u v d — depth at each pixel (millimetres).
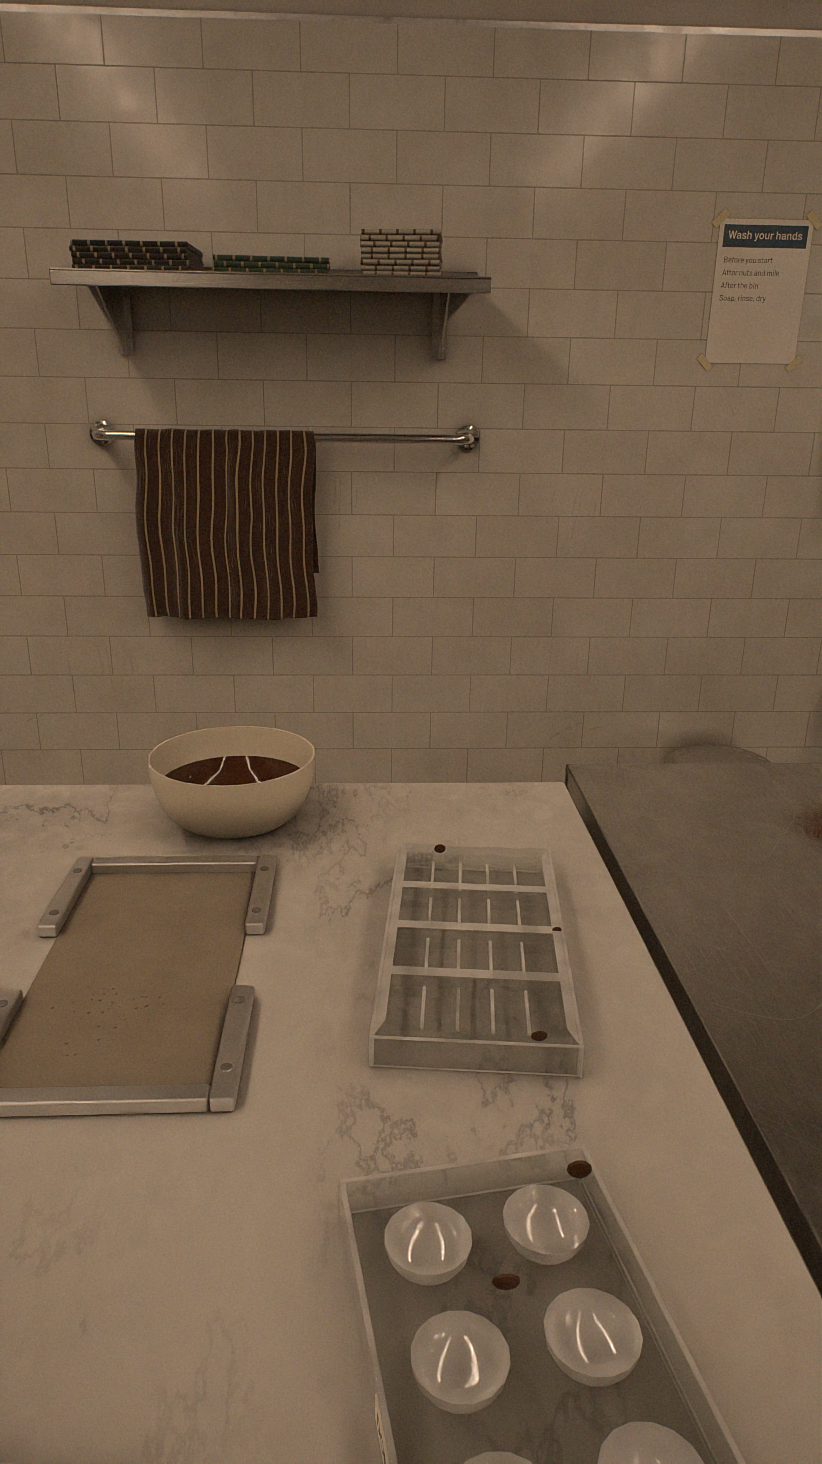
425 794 1035
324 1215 516
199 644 2434
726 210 2151
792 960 749
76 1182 534
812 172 2135
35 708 2471
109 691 2465
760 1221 516
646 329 2230
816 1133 577
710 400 2290
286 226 2123
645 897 836
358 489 2322
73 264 1932
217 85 2027
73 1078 610
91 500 2302
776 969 737
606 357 2246
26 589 2367
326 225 2126
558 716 2545
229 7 1987
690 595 2450
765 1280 483
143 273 1903
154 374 2213
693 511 2377
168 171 2077
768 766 1124
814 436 2330
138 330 2181
